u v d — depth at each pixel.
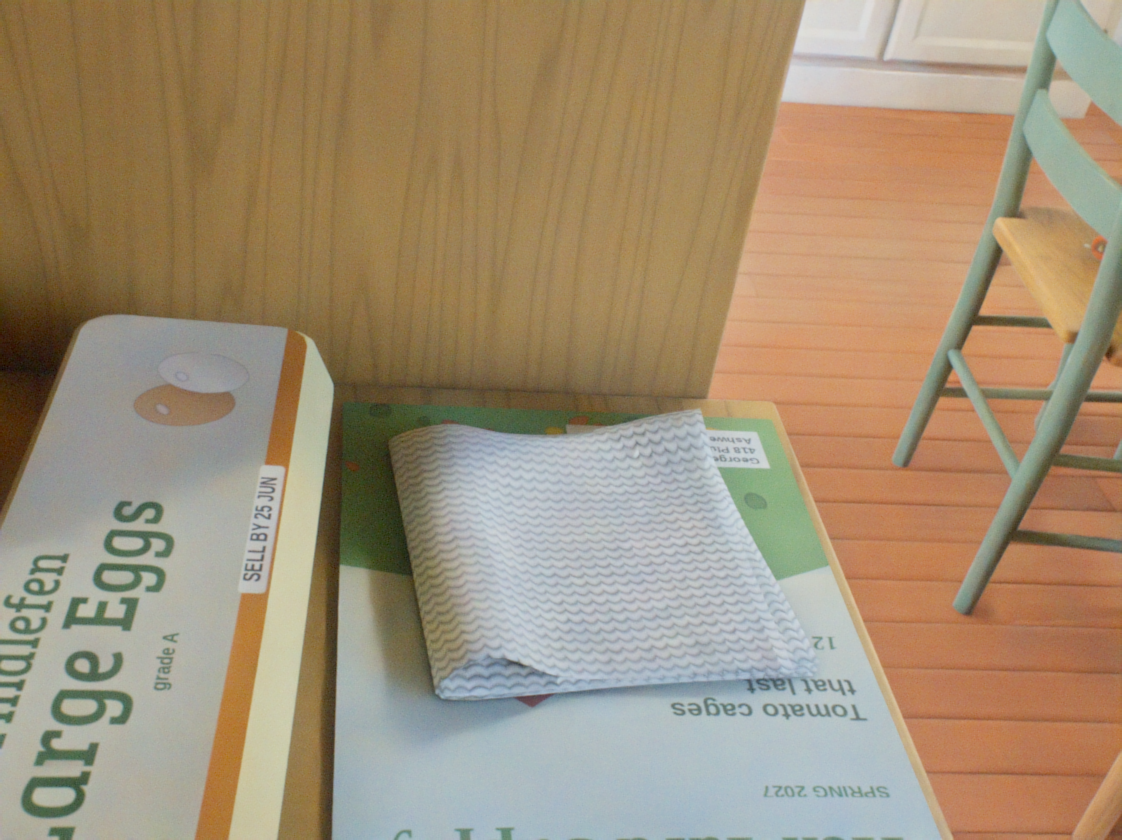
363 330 0.635
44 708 0.392
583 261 0.627
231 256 0.605
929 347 2.496
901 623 1.903
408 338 0.641
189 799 0.374
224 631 0.422
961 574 2.003
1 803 0.367
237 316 0.624
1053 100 3.394
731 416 0.670
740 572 0.566
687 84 0.581
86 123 0.563
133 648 0.413
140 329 0.542
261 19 0.545
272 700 0.416
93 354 0.525
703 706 0.513
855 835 0.476
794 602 0.565
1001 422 2.331
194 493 0.470
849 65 3.277
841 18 3.195
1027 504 1.812
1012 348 2.529
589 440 0.621
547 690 0.505
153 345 0.535
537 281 0.630
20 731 0.385
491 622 0.503
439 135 0.582
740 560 0.572
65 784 0.373
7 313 0.610
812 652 0.537
